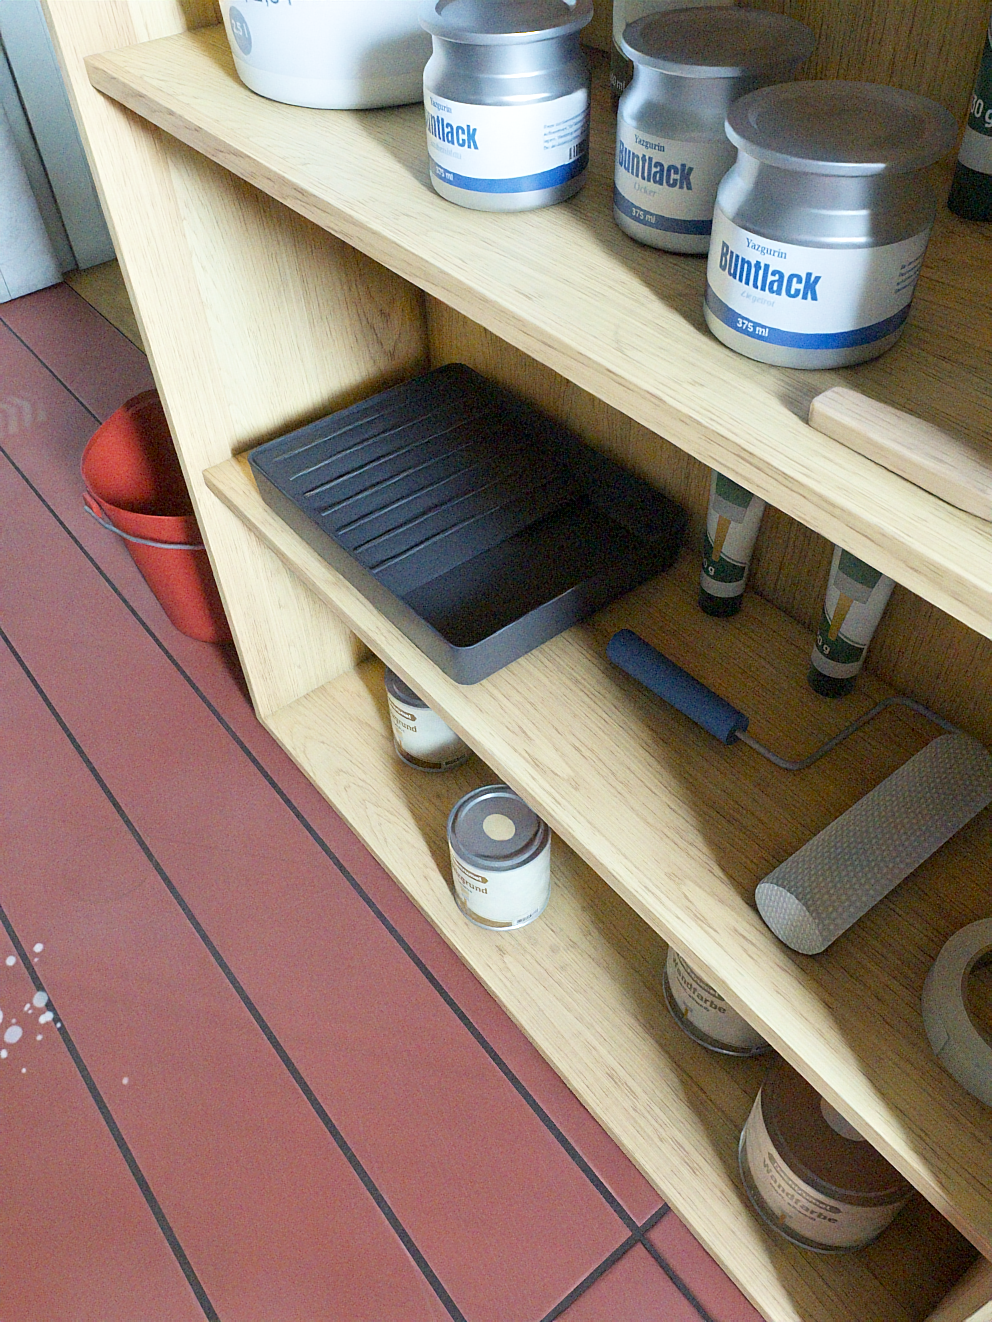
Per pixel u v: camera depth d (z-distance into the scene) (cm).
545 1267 90.8
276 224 89.8
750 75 43.8
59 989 110.0
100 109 76.1
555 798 71.8
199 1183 96.4
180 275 87.0
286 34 61.3
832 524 37.6
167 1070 103.7
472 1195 94.9
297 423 103.2
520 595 85.3
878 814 63.9
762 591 84.6
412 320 105.0
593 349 44.4
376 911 115.2
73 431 181.2
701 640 81.7
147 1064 104.2
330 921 114.5
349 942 112.7
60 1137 99.6
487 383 99.2
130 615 148.9
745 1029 90.9
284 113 64.5
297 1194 95.5
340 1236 93.0
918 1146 55.6
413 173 57.6
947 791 65.1
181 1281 90.9
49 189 211.2
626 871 67.7
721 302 42.7
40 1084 103.1
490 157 51.3
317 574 88.4
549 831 98.9
